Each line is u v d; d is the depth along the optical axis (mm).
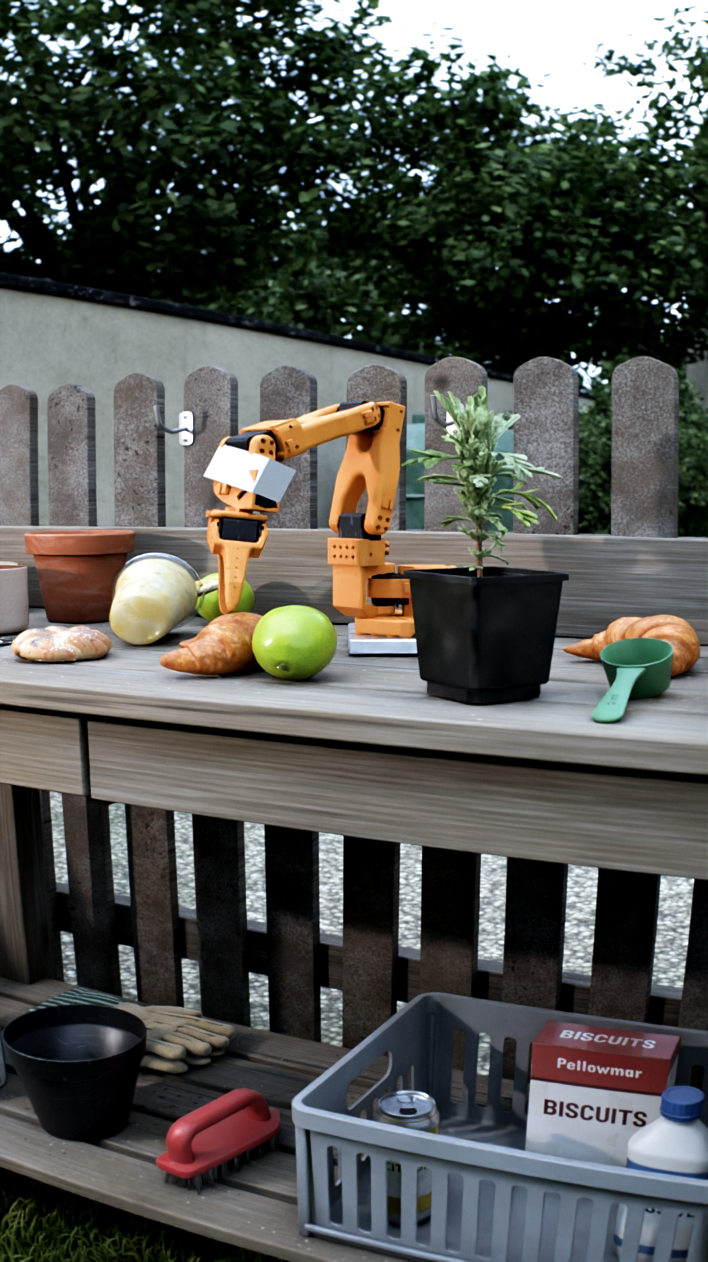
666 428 1349
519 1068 1254
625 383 1361
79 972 1850
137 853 1761
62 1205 1436
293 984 1676
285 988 1683
